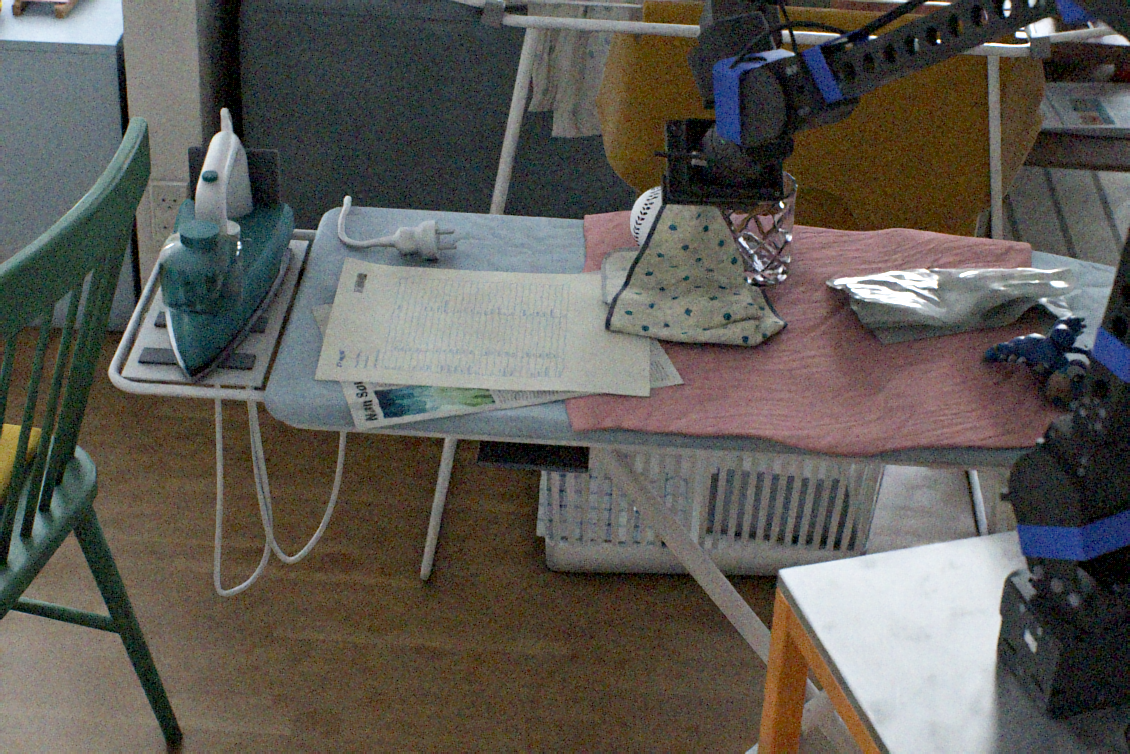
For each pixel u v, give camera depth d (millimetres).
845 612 1633
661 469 2964
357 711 2797
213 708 2789
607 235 2093
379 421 1797
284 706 2799
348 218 2106
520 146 3398
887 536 3180
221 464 2317
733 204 1865
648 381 1864
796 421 1820
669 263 1966
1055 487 1493
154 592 2994
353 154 3421
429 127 3389
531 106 2857
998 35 1486
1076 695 1530
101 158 3425
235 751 2720
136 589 2998
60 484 2428
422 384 1846
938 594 1657
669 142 1846
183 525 3133
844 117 1709
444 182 3439
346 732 2761
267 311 1976
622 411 1822
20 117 3394
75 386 2286
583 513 3007
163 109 3346
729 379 1874
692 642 2949
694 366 1890
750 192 1842
